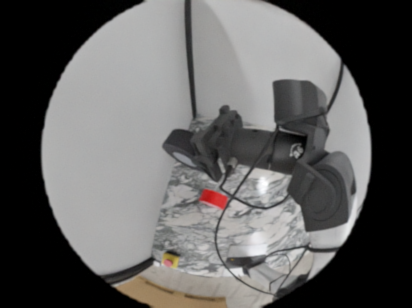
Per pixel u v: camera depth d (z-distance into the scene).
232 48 0.338
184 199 0.456
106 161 0.150
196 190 0.482
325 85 0.233
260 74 0.431
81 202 0.067
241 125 0.159
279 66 0.339
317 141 0.056
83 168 0.088
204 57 0.413
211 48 0.358
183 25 0.205
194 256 0.294
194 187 0.490
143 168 0.294
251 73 0.444
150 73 0.219
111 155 0.164
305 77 0.303
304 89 0.052
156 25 0.100
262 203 0.430
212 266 0.259
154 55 0.192
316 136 0.054
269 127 0.740
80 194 0.070
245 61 0.390
